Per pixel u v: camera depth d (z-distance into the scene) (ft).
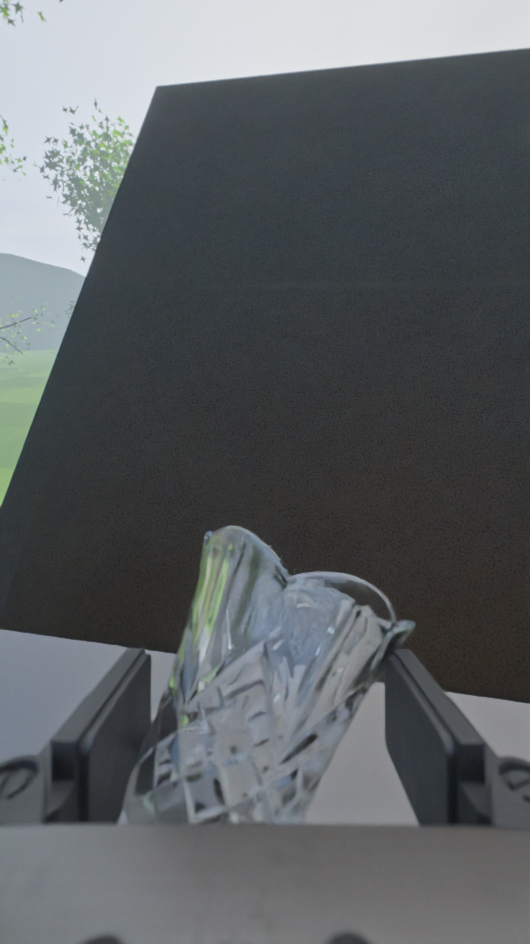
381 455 3.615
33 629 3.455
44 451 4.132
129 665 0.316
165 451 3.936
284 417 3.896
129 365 4.404
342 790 0.950
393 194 4.837
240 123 5.808
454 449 3.542
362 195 4.904
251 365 4.181
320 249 4.663
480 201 4.602
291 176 5.217
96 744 0.240
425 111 5.338
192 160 5.635
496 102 5.210
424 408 3.729
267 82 6.109
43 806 0.190
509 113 5.096
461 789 0.224
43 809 0.189
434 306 4.144
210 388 4.143
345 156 5.219
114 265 5.043
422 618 3.076
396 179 4.927
